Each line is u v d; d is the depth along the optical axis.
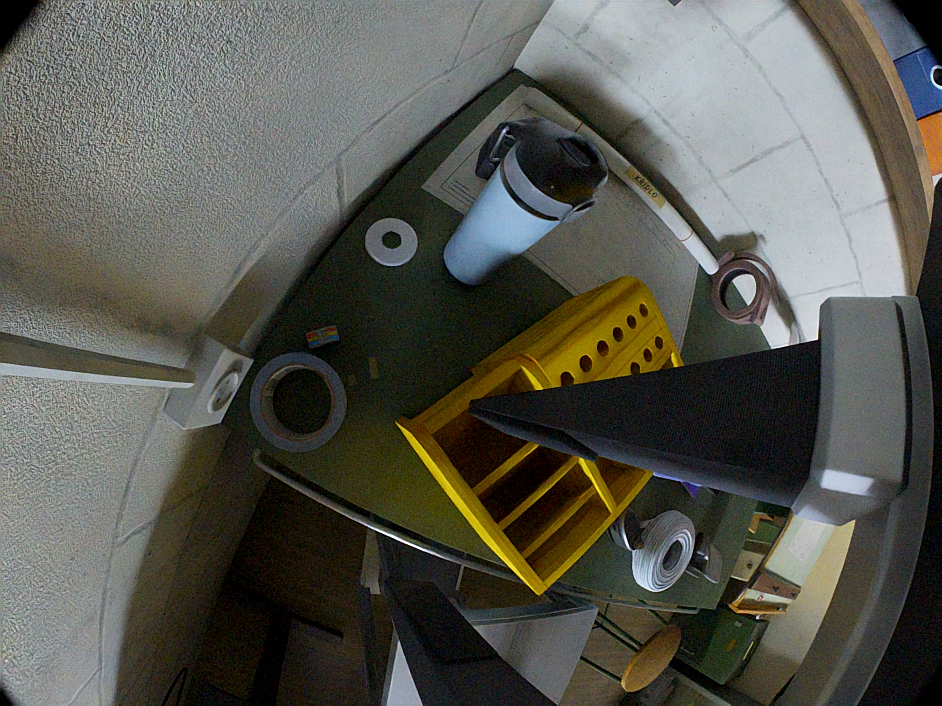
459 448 0.392
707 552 0.559
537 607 0.505
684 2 0.229
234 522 0.717
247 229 0.202
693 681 1.253
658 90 0.426
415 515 0.394
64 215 0.051
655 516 0.542
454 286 0.436
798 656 0.874
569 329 0.311
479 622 0.433
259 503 1.023
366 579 0.995
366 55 0.166
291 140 0.177
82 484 0.109
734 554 0.678
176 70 0.060
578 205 0.225
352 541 1.129
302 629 0.967
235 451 0.475
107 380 0.106
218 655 0.830
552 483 0.293
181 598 0.404
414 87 0.276
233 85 0.095
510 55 0.452
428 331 0.419
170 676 0.393
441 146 0.448
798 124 0.282
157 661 0.293
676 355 0.364
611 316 0.327
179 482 0.281
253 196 0.182
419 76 0.263
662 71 0.383
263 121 0.137
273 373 0.311
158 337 0.159
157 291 0.138
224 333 0.258
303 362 0.323
